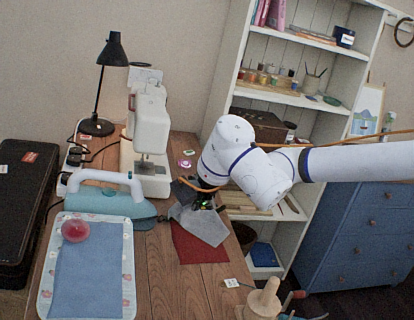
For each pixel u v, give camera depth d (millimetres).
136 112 1072
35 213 1122
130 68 1498
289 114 1775
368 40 1442
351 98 1544
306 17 1553
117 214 978
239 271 937
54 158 1457
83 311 624
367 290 2031
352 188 1559
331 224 1682
